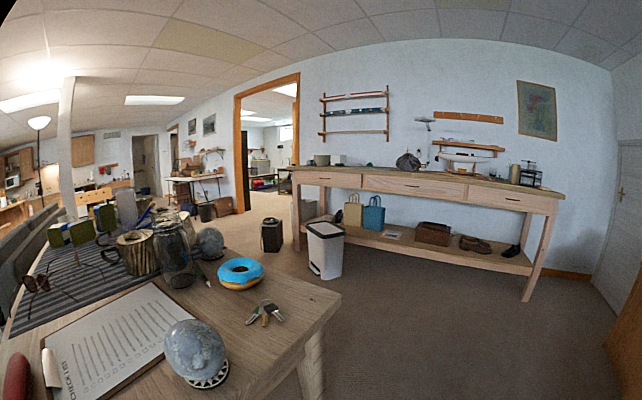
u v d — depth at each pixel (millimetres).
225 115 3349
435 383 752
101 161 3444
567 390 371
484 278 1613
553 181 1295
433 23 1282
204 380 162
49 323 113
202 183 4242
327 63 2191
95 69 1010
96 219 541
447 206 1935
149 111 3298
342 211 2566
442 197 1423
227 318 296
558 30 607
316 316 320
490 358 809
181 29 1143
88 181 2945
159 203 4636
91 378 95
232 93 3146
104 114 2401
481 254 1457
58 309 156
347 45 1935
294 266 1949
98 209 522
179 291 342
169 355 147
